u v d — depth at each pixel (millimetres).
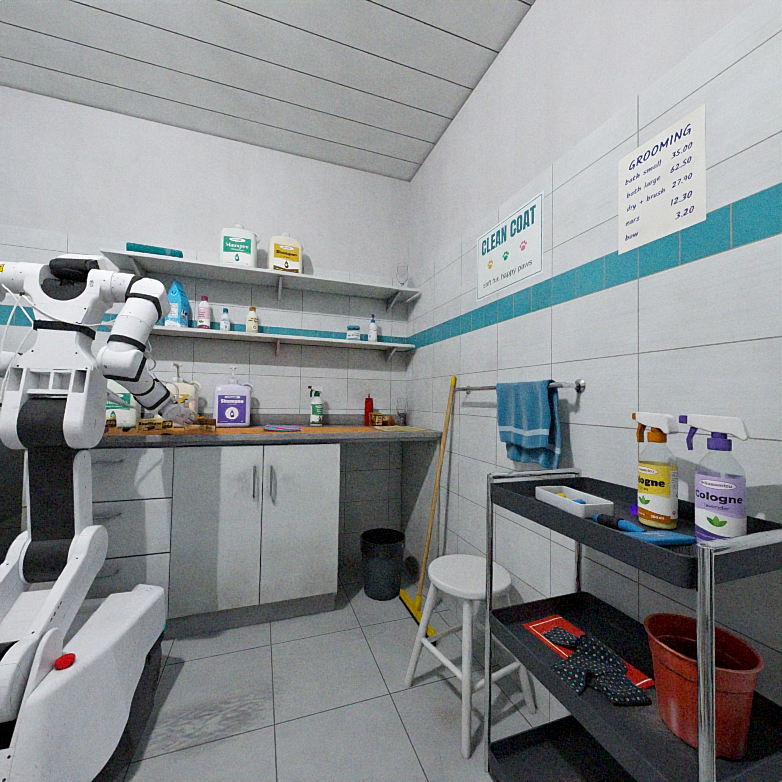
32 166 1827
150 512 1496
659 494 746
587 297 1102
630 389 966
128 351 1049
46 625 909
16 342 1784
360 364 2365
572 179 1169
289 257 2046
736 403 750
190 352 2037
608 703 705
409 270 2487
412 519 2246
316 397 2127
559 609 1005
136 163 1978
